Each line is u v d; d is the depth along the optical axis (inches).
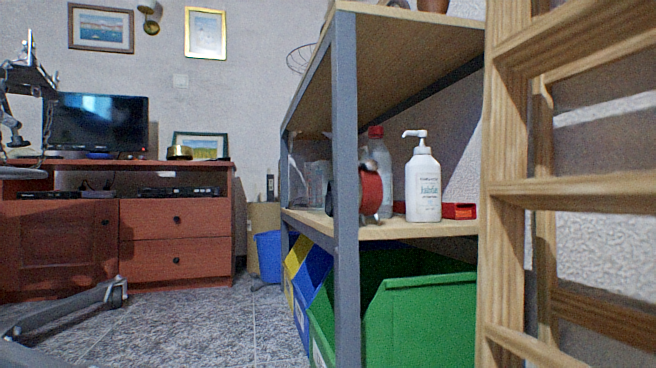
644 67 16.61
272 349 35.33
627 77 17.36
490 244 19.43
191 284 58.70
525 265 23.84
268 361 32.79
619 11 14.01
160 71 73.12
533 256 23.16
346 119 20.37
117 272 54.06
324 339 25.60
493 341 19.25
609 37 15.48
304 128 57.21
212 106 75.67
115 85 70.75
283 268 56.53
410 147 40.79
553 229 20.71
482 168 20.24
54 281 51.80
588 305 18.07
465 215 26.93
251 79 78.14
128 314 46.36
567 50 17.15
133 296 54.69
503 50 18.94
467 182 30.15
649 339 15.31
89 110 62.32
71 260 52.73
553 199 16.16
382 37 24.22
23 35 66.83
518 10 20.58
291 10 81.22
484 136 20.25
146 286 56.86
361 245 46.78
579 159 19.91
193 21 74.74
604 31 15.24
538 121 21.10
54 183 67.28
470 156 29.72
